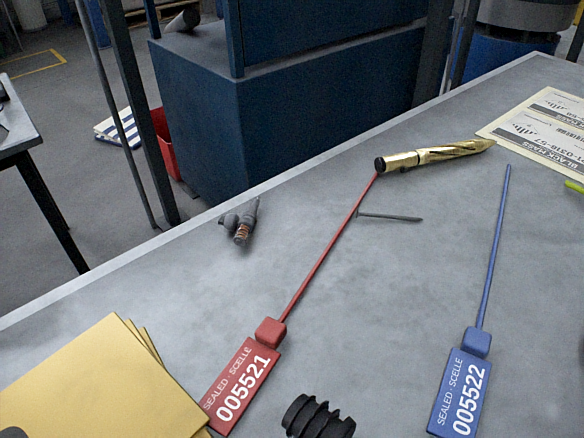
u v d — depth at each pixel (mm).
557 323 211
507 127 379
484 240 263
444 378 187
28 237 1572
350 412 179
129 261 255
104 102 2578
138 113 1246
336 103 1294
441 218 281
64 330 215
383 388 187
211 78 1077
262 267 250
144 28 3821
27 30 4228
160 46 1266
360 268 247
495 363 195
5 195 1804
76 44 3713
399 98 1532
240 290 236
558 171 323
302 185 315
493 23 2236
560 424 168
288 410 161
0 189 1845
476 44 2420
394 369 195
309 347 206
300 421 158
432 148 325
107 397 177
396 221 280
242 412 178
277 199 302
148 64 3121
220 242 267
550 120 395
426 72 1436
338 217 284
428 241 264
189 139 1439
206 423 169
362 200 299
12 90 1078
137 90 1203
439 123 391
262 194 307
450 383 185
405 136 371
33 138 853
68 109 2522
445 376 188
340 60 1199
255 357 199
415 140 366
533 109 412
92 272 248
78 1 995
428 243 262
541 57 554
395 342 207
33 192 952
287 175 326
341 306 225
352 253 257
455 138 368
